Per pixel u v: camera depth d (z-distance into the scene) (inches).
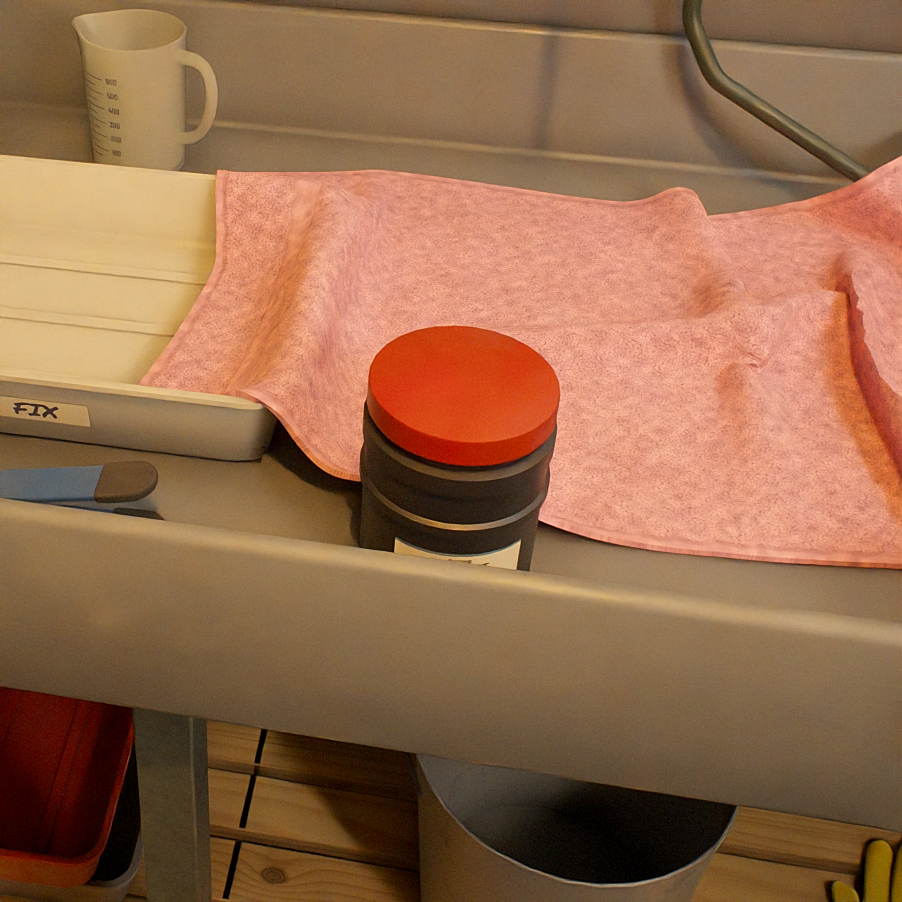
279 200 40.44
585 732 26.20
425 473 27.35
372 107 48.33
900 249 42.41
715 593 30.66
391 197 45.00
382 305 39.73
